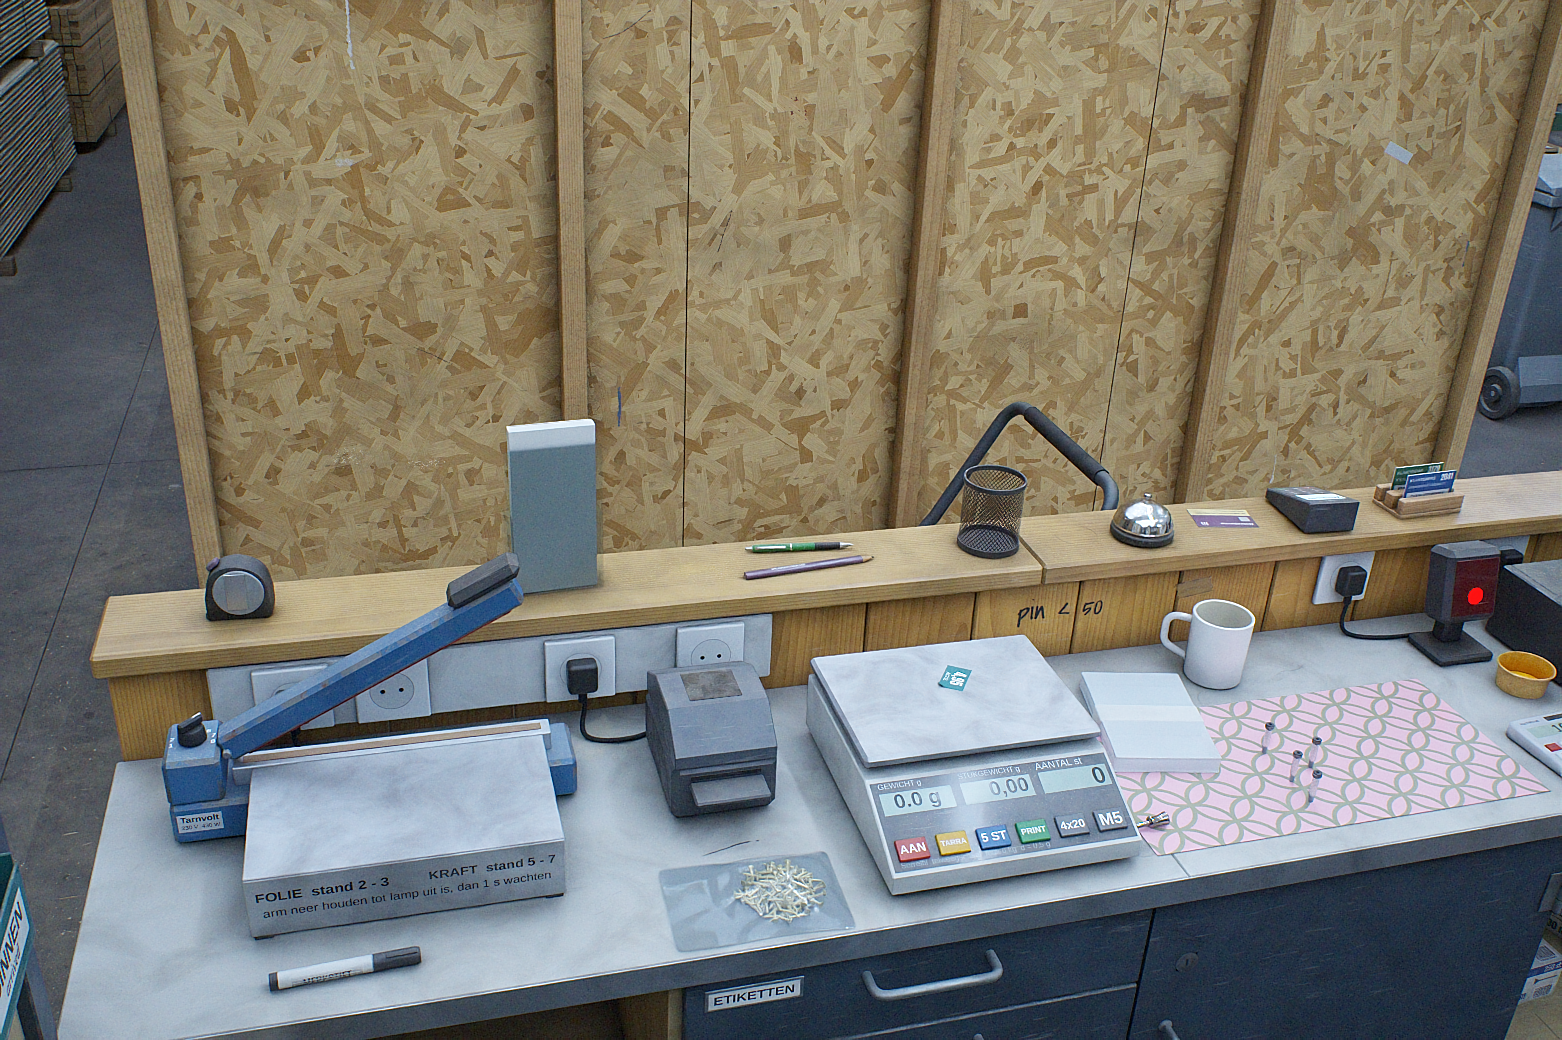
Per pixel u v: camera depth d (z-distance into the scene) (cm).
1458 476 484.7
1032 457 309.0
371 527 275.1
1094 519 197.4
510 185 253.8
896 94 265.5
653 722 166.0
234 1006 132.2
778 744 173.8
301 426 262.7
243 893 145.9
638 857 153.9
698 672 164.3
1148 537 189.8
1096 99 276.7
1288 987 170.2
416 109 243.9
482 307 262.1
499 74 245.1
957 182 276.5
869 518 304.7
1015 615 190.5
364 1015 132.6
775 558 182.9
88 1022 129.6
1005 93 271.2
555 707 177.4
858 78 262.3
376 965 136.3
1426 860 166.7
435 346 263.0
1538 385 531.9
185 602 166.4
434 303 259.4
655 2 246.8
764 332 279.4
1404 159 301.4
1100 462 314.5
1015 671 171.6
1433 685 192.5
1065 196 284.0
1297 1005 172.2
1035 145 277.5
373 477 270.8
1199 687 189.6
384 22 236.5
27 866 278.8
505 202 254.9
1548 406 550.4
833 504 300.7
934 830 151.9
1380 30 286.6
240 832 152.7
